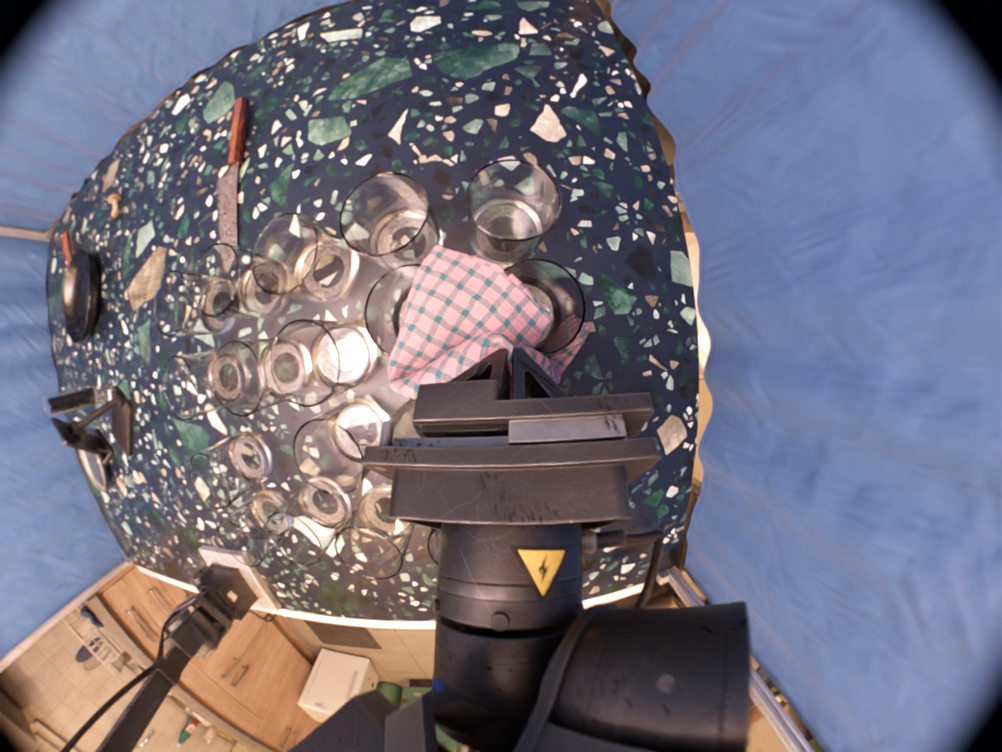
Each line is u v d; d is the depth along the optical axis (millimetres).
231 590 321
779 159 131
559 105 253
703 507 360
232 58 177
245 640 898
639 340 321
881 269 79
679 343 324
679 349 325
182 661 157
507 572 76
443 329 205
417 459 93
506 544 81
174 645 165
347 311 300
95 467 313
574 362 324
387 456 96
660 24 147
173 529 360
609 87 244
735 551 272
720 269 263
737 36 87
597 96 249
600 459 84
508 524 83
